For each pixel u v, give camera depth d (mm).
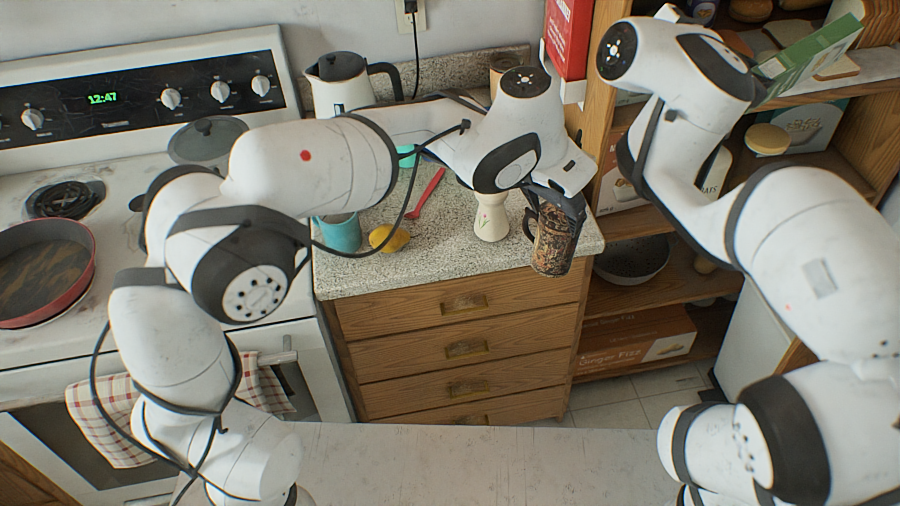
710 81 703
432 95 930
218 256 627
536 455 1199
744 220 583
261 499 835
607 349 2027
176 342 692
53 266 1361
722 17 1608
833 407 499
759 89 863
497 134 864
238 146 679
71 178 1573
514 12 1609
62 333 1263
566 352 1676
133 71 1476
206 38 1480
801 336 532
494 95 1630
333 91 1416
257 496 830
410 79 1674
